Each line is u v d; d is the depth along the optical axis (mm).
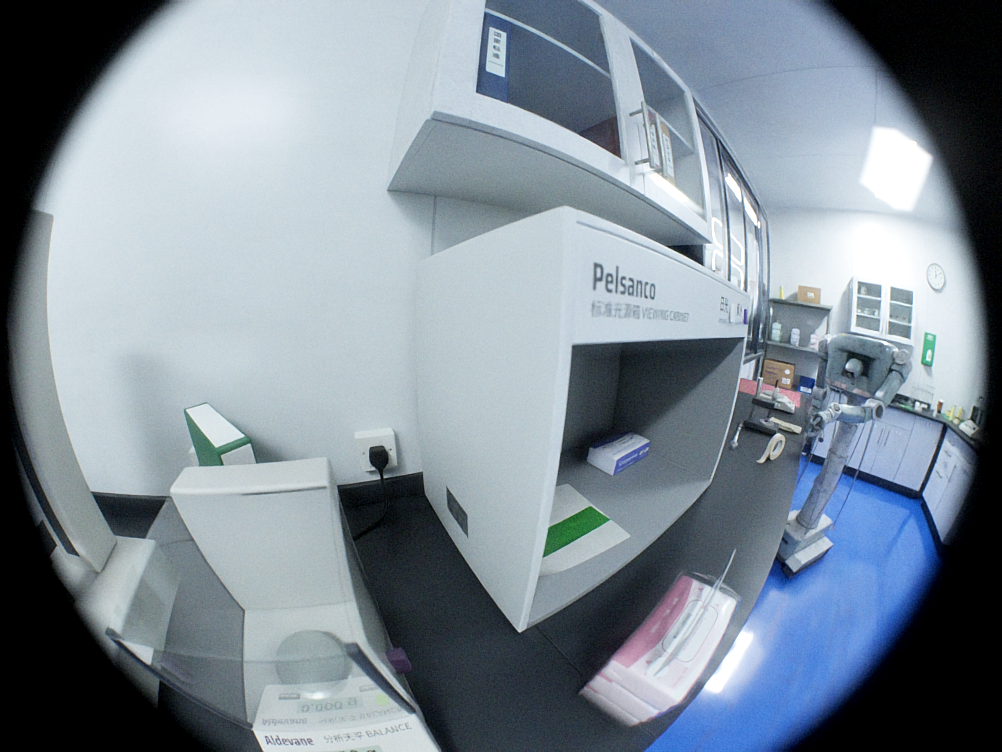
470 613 343
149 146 175
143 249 248
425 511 601
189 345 354
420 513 591
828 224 1617
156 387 314
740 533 436
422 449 613
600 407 907
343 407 553
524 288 249
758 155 1441
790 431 888
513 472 286
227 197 338
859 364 648
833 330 1814
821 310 1936
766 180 1760
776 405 1175
